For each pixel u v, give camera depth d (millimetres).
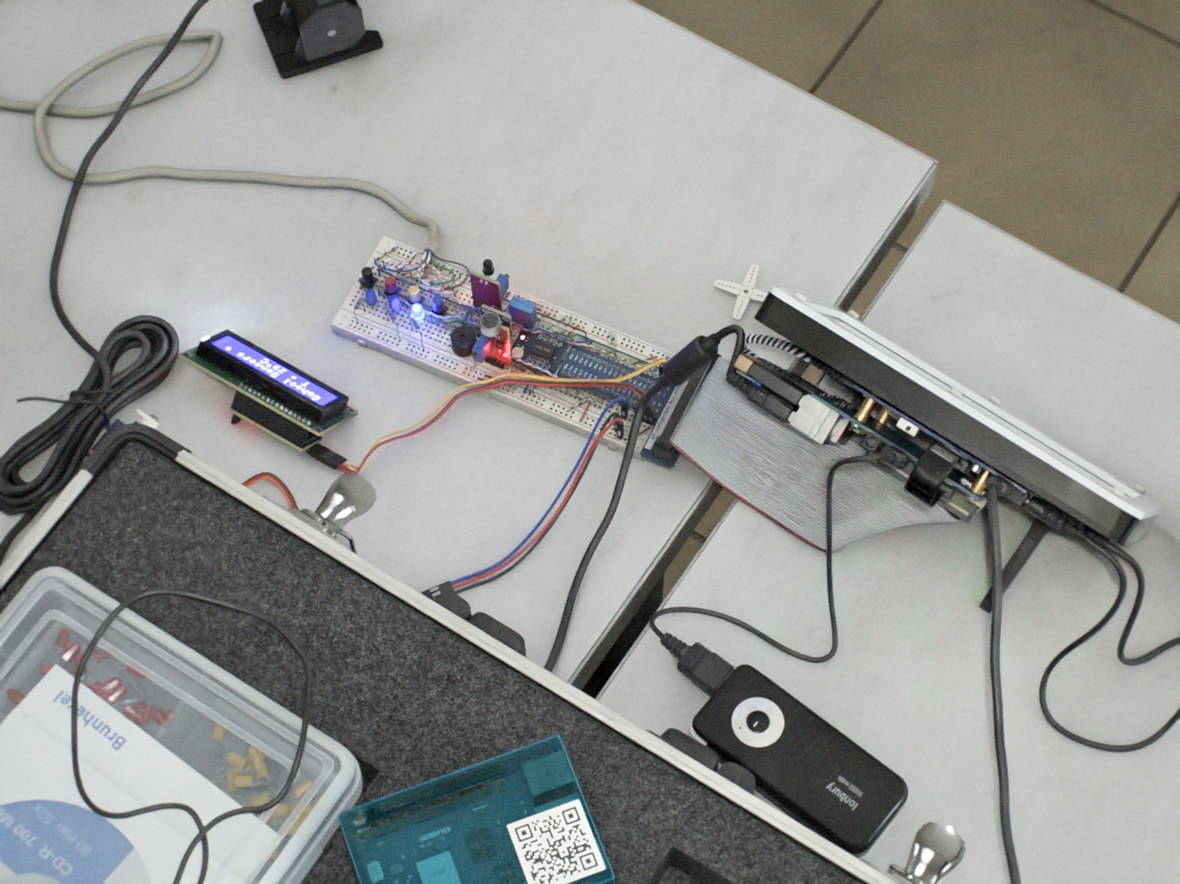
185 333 1096
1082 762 996
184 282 1109
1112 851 977
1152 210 1995
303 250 1117
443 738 906
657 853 884
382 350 1087
